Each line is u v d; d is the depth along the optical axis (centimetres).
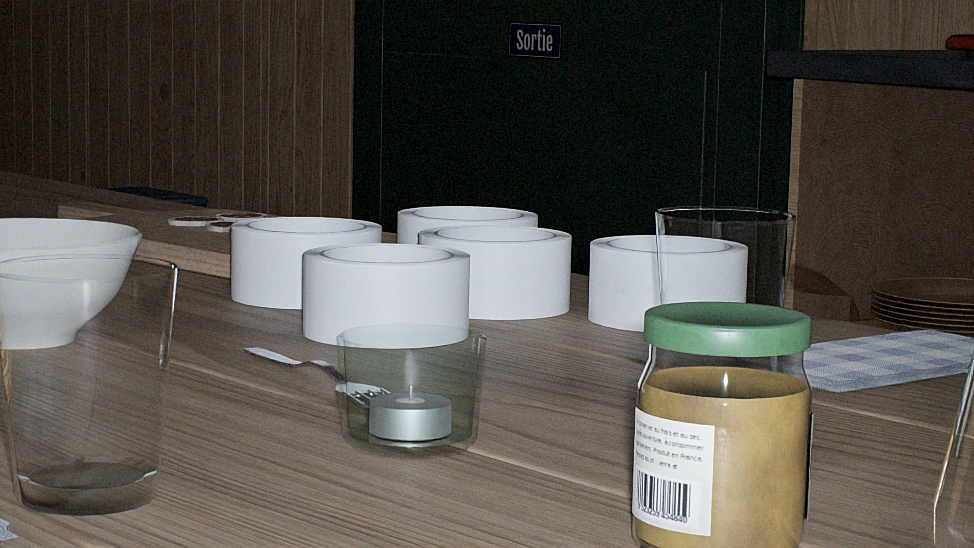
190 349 111.7
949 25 333.2
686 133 373.7
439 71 429.1
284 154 488.3
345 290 113.1
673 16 374.5
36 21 582.0
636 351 114.0
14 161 599.8
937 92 313.0
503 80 413.1
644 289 120.1
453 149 427.5
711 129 369.3
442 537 74.2
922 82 270.0
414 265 112.8
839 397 102.0
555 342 116.8
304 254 116.4
